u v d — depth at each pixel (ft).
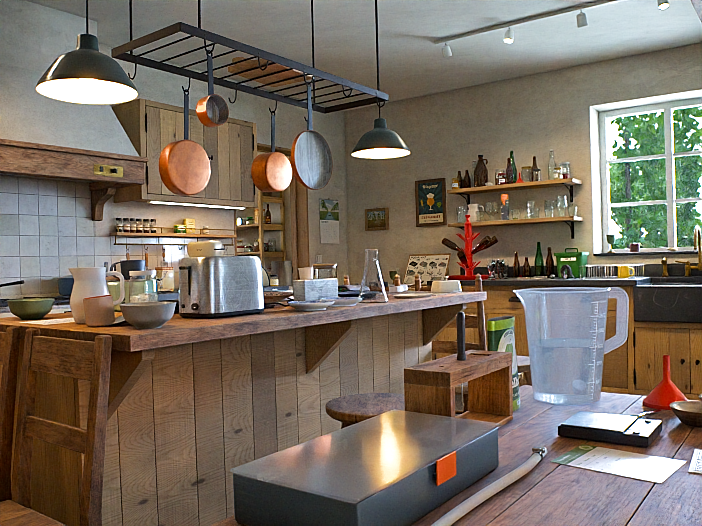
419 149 19.997
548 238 17.612
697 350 13.675
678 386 13.918
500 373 3.625
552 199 17.517
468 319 10.625
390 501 2.096
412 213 20.205
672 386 3.794
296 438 8.003
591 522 2.174
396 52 15.662
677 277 15.184
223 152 15.869
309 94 8.110
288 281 21.773
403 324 10.066
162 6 12.409
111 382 5.627
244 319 6.212
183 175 8.189
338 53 15.631
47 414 6.009
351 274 21.691
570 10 12.983
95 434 4.893
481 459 2.654
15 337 5.907
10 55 11.587
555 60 16.521
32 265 12.988
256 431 7.444
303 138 8.032
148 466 6.239
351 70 17.066
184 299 6.506
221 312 6.439
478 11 13.124
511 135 18.179
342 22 13.584
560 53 15.948
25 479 5.568
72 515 5.795
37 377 6.104
